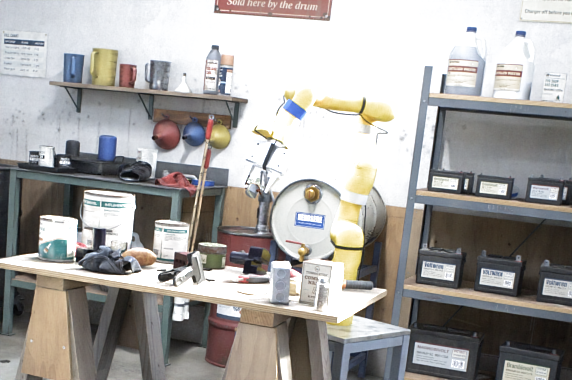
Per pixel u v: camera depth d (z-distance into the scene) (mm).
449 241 4772
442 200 4296
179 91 5047
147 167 4983
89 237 3077
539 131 4547
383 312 4952
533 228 4615
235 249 4751
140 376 4564
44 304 2783
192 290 2617
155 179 5122
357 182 3121
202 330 5332
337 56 4846
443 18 4629
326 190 4263
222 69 4888
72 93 5432
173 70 5185
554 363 4313
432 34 4659
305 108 2911
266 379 2552
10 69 5551
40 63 5474
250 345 2551
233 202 5164
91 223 3065
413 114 4751
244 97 5060
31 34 5467
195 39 5111
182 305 4736
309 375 3051
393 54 4742
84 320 2825
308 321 2929
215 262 3025
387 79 4772
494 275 4386
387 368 4505
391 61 4751
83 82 5396
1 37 5546
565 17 4427
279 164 2889
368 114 3047
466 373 4496
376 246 4804
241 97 5066
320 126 4934
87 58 5364
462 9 4591
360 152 3116
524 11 4487
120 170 4911
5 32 5527
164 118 5227
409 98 4746
